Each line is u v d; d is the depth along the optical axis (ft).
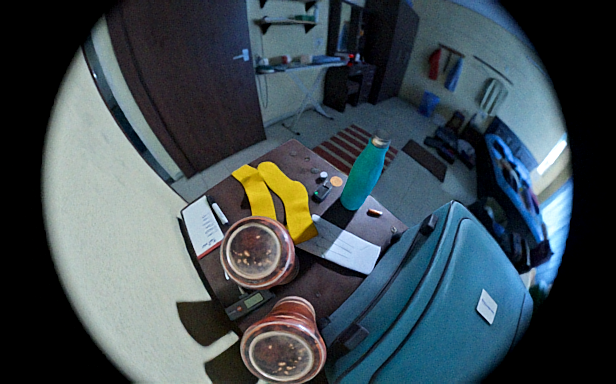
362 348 0.309
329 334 0.568
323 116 6.841
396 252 0.905
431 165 5.145
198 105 3.194
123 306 0.183
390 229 1.297
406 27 4.341
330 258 1.114
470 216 0.554
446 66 5.339
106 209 0.368
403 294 0.436
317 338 0.349
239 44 2.642
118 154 0.633
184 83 2.516
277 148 1.920
